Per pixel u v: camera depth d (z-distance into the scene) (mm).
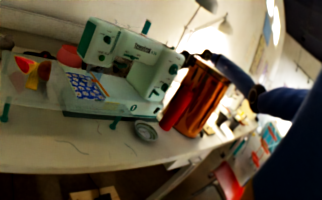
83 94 501
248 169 1257
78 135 459
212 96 474
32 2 856
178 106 525
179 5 928
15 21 853
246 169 1268
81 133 468
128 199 1018
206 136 595
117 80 663
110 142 460
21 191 964
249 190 68
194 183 1163
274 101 192
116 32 490
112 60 535
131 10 924
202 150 509
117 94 558
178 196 1037
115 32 489
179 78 1239
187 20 987
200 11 960
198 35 1058
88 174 1171
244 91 412
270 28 1139
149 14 944
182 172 725
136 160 415
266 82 2069
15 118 458
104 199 866
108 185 1113
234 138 643
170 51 497
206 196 994
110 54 523
